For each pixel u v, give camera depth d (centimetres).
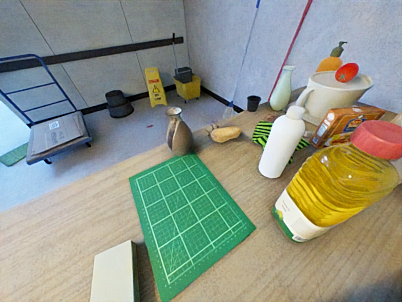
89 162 173.3
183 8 248.5
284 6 126.9
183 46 282.5
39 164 175.8
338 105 49.6
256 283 25.3
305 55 127.6
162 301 24.1
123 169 45.9
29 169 170.7
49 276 27.6
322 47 115.9
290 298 23.7
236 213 33.7
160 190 39.3
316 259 27.1
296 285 24.8
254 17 148.2
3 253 30.8
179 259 28.1
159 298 24.6
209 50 237.0
